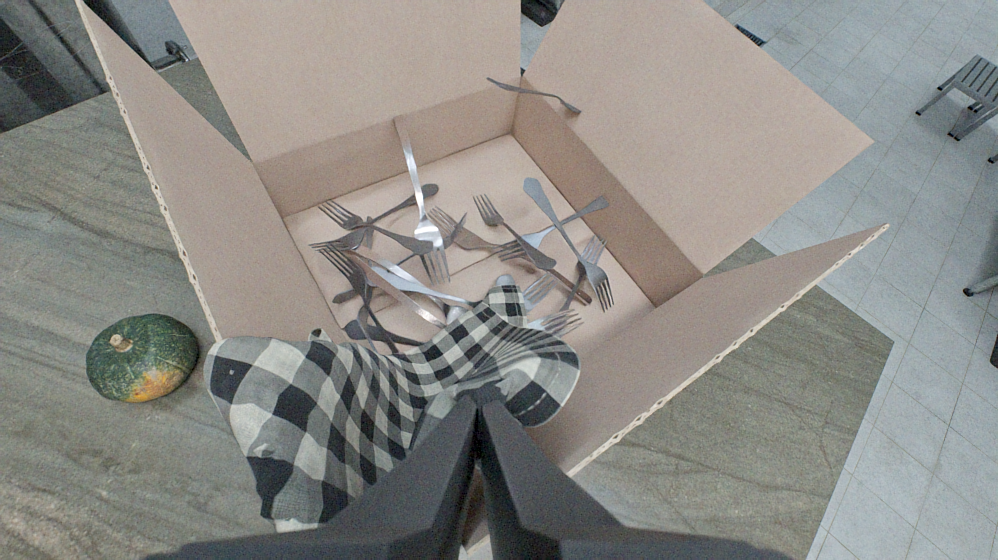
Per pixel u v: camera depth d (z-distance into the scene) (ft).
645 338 0.961
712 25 1.139
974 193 6.646
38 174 1.441
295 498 0.463
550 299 1.491
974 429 4.711
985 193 6.687
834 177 6.322
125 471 1.098
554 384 0.436
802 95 1.039
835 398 1.501
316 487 0.496
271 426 0.485
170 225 0.597
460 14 1.332
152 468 1.109
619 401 0.671
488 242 1.518
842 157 1.012
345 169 1.474
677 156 1.271
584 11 1.376
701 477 1.307
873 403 4.671
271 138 1.236
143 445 1.130
